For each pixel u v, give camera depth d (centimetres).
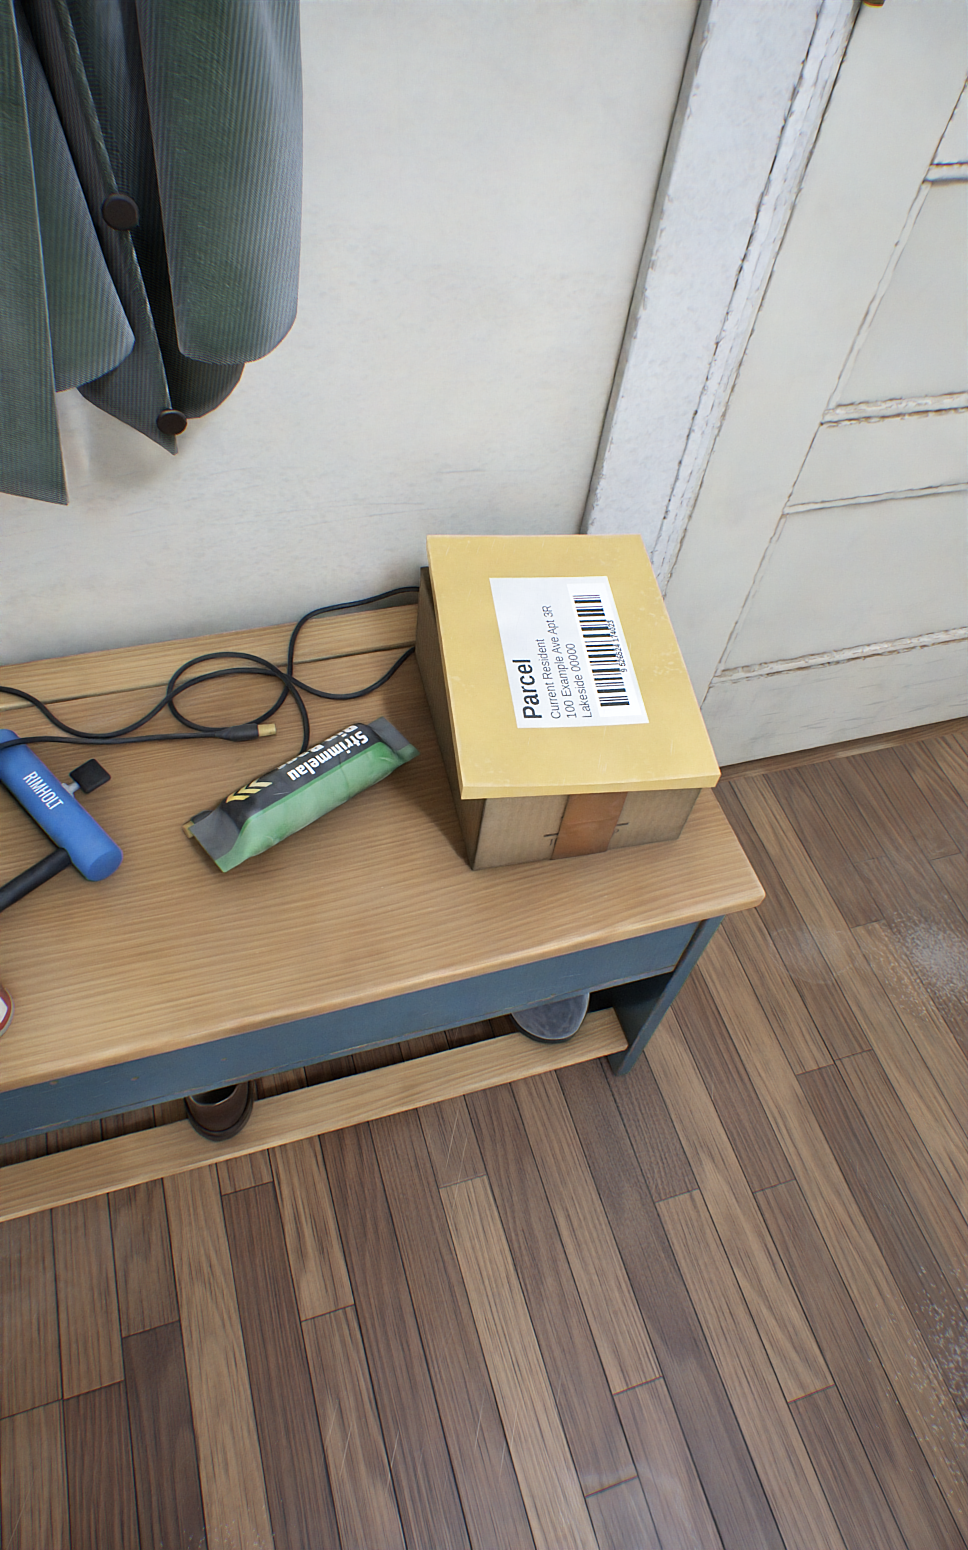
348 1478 95.5
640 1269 109.0
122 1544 91.1
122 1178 100.7
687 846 85.3
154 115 48.3
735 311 82.9
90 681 89.2
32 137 47.5
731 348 86.1
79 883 77.5
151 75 47.0
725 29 65.7
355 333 76.8
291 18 53.9
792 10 66.0
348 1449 96.9
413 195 70.0
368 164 67.5
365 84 63.7
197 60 46.0
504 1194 112.2
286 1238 107.2
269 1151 112.3
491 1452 97.9
